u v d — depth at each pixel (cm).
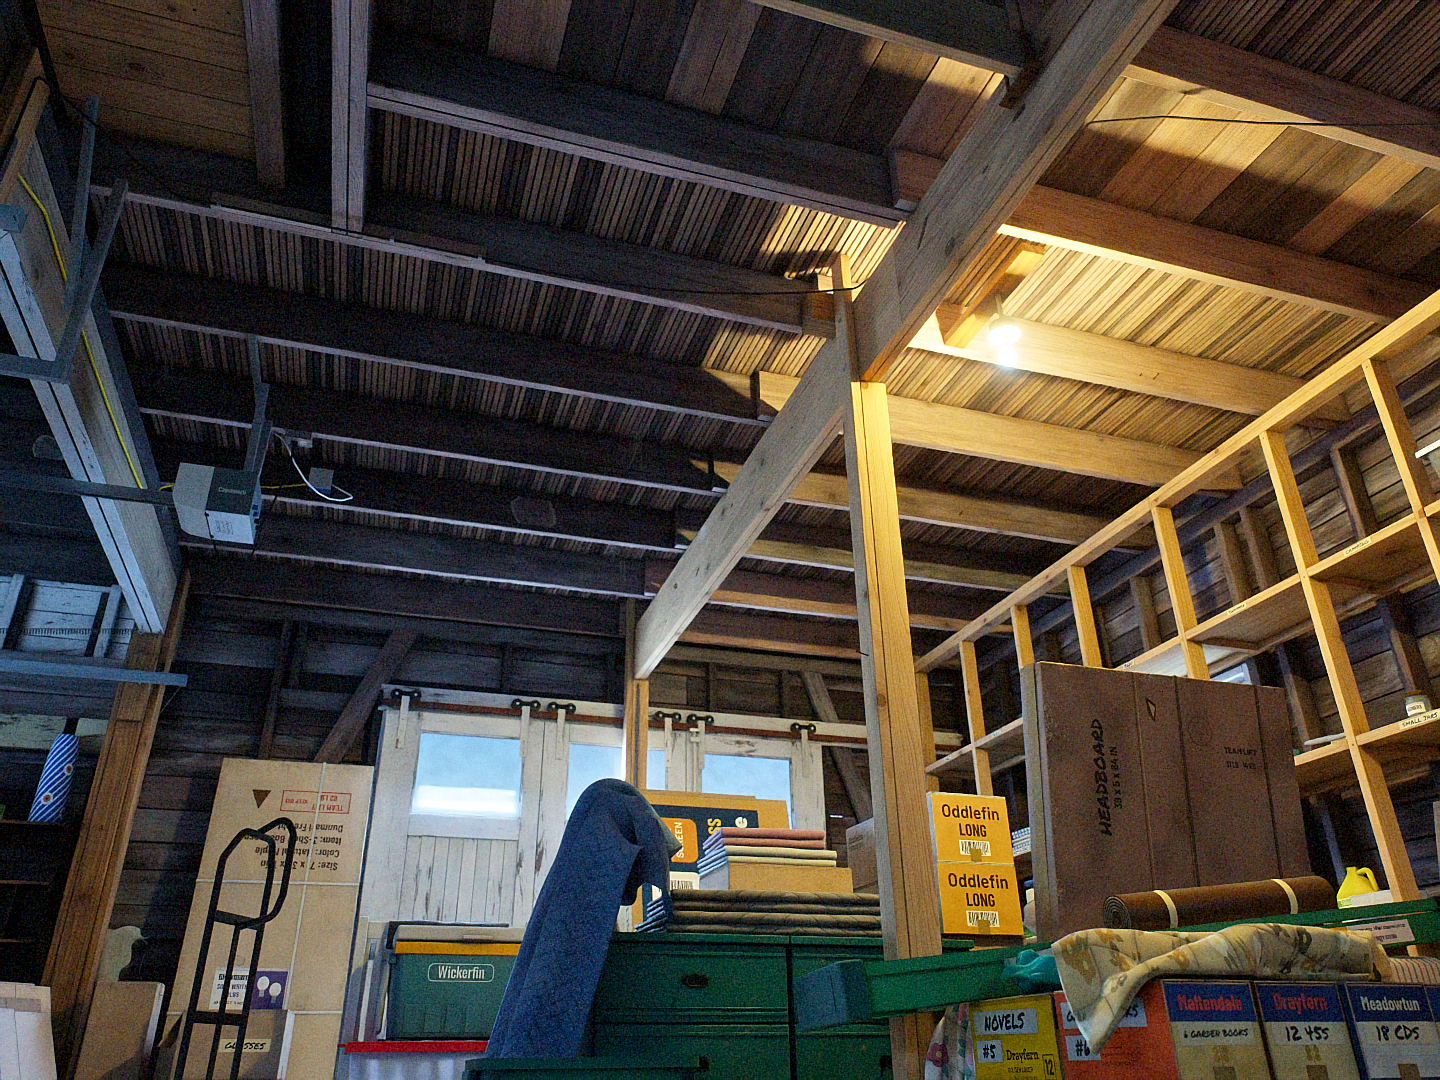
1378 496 467.1
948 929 378.8
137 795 541.6
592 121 329.5
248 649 636.5
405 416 493.1
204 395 466.7
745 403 472.6
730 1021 319.9
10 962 533.4
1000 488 579.0
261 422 434.8
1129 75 309.3
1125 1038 204.2
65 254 345.3
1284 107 321.2
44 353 349.1
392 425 488.9
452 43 324.3
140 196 346.7
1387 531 398.1
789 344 462.3
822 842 409.2
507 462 501.0
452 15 315.7
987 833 402.1
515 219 390.2
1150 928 290.1
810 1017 266.1
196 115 347.3
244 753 610.4
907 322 352.8
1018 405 506.1
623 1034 308.6
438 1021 408.5
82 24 316.9
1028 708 339.4
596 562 642.6
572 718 665.6
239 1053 349.6
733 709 719.1
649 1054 308.8
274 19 304.8
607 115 332.7
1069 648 666.1
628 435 527.0
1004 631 709.6
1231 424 523.1
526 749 646.6
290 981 532.4
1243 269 394.4
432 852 605.4
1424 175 377.5
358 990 440.4
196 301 410.3
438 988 413.4
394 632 658.6
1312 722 478.1
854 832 456.2
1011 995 257.0
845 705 746.6
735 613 729.2
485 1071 251.7
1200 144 363.4
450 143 359.1
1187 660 489.0
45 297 333.0
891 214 358.4
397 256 408.3
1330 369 433.3
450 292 427.5
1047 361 438.9
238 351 460.6
